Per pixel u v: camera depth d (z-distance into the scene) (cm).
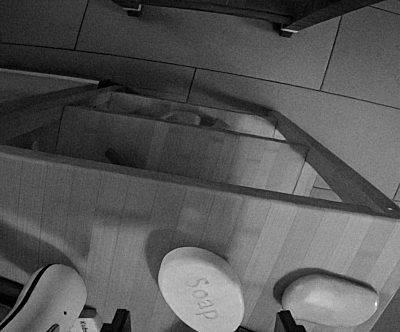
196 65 103.8
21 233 31.3
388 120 107.1
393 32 99.1
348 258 31.3
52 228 31.0
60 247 31.6
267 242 31.0
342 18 98.6
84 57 103.5
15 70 95.4
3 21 100.0
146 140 61.4
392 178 112.5
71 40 102.0
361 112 106.7
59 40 102.0
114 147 61.8
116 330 21.2
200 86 105.6
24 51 103.0
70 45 102.4
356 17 98.3
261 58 102.8
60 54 103.3
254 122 91.3
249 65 103.5
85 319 32.0
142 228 30.8
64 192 30.0
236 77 104.6
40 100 65.7
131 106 90.7
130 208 30.3
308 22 73.5
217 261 29.4
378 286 32.3
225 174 62.8
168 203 30.1
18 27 100.7
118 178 29.5
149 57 103.3
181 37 101.5
